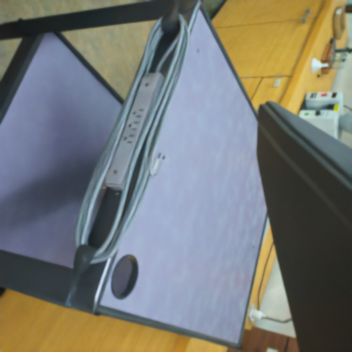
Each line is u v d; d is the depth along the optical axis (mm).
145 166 614
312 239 60
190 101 751
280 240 73
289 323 1642
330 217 54
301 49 2216
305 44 2242
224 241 942
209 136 831
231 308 1013
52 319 1396
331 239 55
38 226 964
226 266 964
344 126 1980
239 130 968
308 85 2153
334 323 57
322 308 60
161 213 694
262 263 1710
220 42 831
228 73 888
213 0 3131
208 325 900
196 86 767
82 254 565
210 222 867
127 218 581
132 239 627
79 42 1960
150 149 641
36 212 956
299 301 68
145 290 670
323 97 2036
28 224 938
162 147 681
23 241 930
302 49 2213
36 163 945
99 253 562
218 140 870
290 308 73
